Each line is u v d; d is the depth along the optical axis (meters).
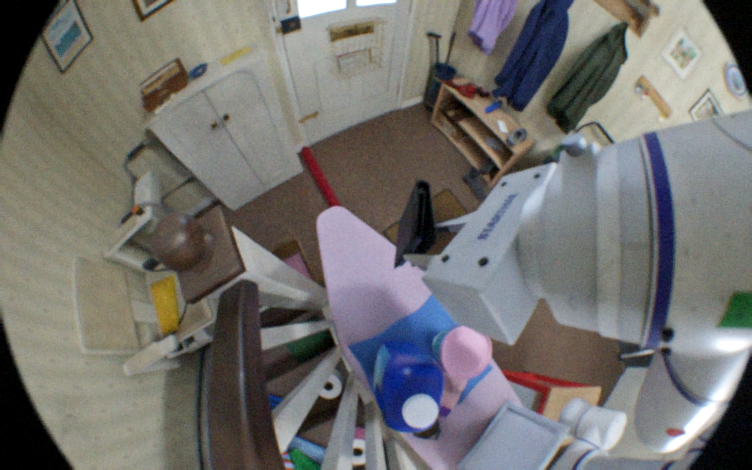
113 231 0.657
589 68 0.682
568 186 0.075
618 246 0.051
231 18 0.647
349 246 0.624
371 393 0.487
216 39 0.690
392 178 1.722
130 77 0.486
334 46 1.071
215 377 0.166
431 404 0.237
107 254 0.524
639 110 0.600
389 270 0.607
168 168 1.055
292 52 1.026
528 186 0.141
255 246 0.405
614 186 0.055
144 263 0.727
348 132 1.870
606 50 0.546
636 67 0.481
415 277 0.604
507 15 0.955
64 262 0.275
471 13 1.175
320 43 1.071
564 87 0.920
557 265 0.077
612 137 0.850
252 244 0.392
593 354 1.258
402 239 0.288
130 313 0.532
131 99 0.570
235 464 0.089
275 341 0.316
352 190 1.663
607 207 0.056
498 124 1.422
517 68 1.067
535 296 0.117
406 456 0.459
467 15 1.214
